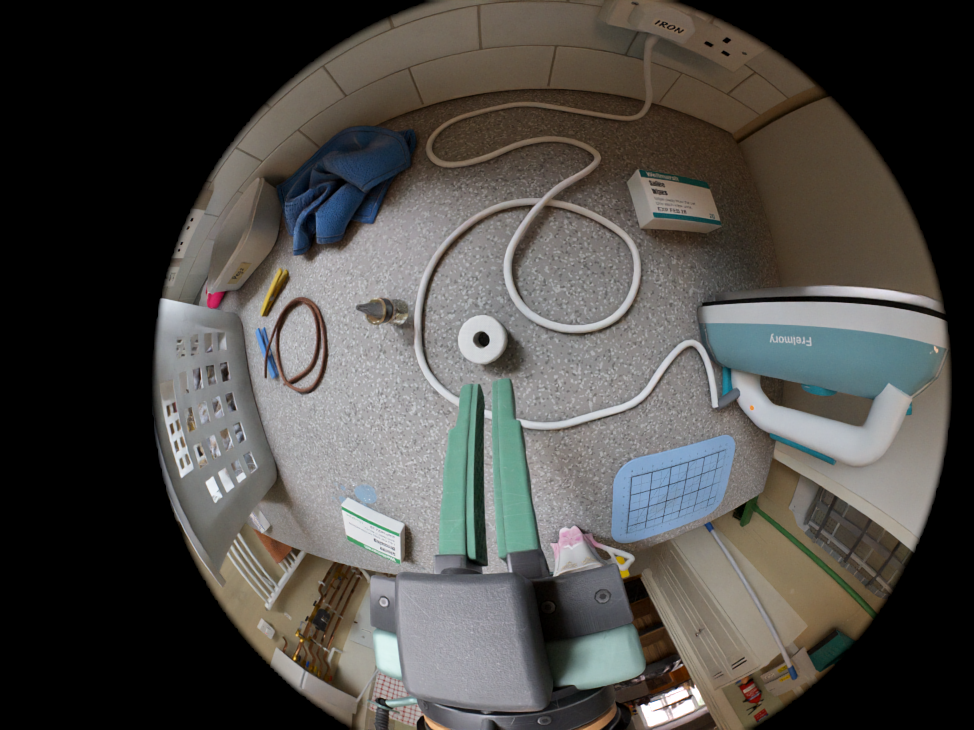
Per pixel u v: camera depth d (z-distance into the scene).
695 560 0.974
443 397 0.214
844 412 0.164
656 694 1.863
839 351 0.086
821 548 0.385
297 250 0.140
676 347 0.228
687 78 0.095
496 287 0.202
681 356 0.234
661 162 0.190
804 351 0.117
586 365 0.224
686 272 0.218
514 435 0.111
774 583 0.574
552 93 0.156
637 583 1.565
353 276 0.179
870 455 0.062
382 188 0.159
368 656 0.499
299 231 0.126
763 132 0.131
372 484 0.221
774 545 0.664
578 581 0.055
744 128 0.155
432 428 0.218
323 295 0.176
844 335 0.079
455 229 0.186
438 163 0.162
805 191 0.133
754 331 0.160
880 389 0.056
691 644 0.731
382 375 0.202
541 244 0.199
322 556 0.234
